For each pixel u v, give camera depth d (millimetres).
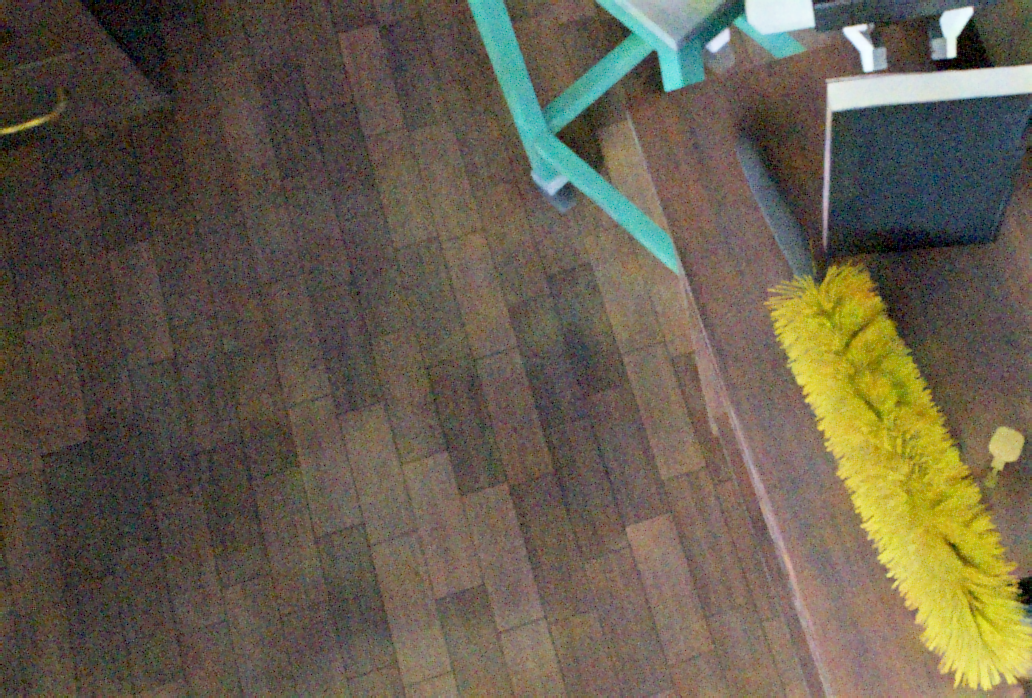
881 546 891
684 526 1761
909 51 1071
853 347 905
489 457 1795
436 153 1961
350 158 1958
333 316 1869
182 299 1878
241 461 1793
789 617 1628
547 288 1884
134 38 1881
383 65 2015
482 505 1771
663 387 1831
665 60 1176
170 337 1857
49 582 1735
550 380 1834
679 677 1691
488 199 1934
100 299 1878
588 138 1970
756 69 1065
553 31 2037
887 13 701
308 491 1778
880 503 882
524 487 1780
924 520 858
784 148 1039
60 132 1964
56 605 1724
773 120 1048
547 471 1788
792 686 1687
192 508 1770
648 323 1865
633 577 1737
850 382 909
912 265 1003
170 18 2045
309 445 1801
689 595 1729
